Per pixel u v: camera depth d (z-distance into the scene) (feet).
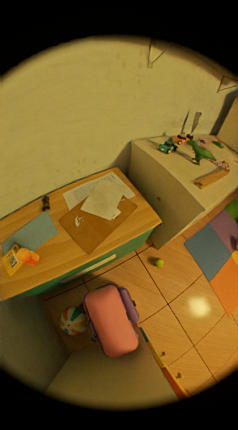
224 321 1.954
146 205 1.764
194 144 1.381
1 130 0.793
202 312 2.151
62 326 1.617
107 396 0.490
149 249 2.922
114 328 1.077
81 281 2.526
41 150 1.300
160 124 1.826
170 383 0.458
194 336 1.882
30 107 0.801
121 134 1.718
